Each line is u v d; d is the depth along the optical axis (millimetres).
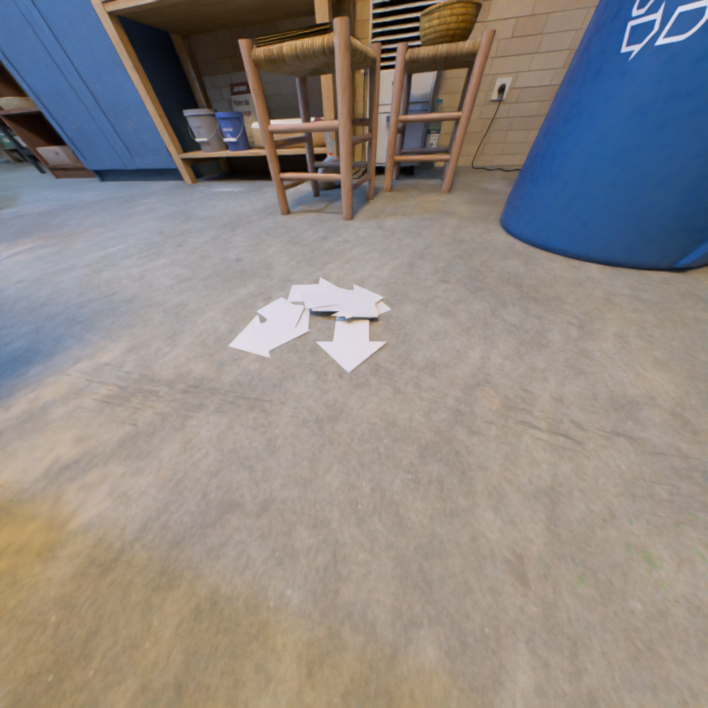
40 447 266
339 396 296
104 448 261
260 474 234
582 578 173
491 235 648
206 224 847
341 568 183
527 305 412
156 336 399
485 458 235
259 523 206
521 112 1237
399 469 232
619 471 221
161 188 1416
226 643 159
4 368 361
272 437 261
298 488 224
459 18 704
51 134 1905
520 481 219
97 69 1178
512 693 140
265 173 1647
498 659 149
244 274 550
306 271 545
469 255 565
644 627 155
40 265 647
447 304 426
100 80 1212
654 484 212
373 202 955
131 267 608
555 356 326
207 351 367
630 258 466
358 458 241
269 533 200
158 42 1267
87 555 196
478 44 691
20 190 1622
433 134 1310
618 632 154
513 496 211
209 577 182
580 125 432
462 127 833
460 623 160
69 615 172
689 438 240
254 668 151
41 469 248
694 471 218
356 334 372
